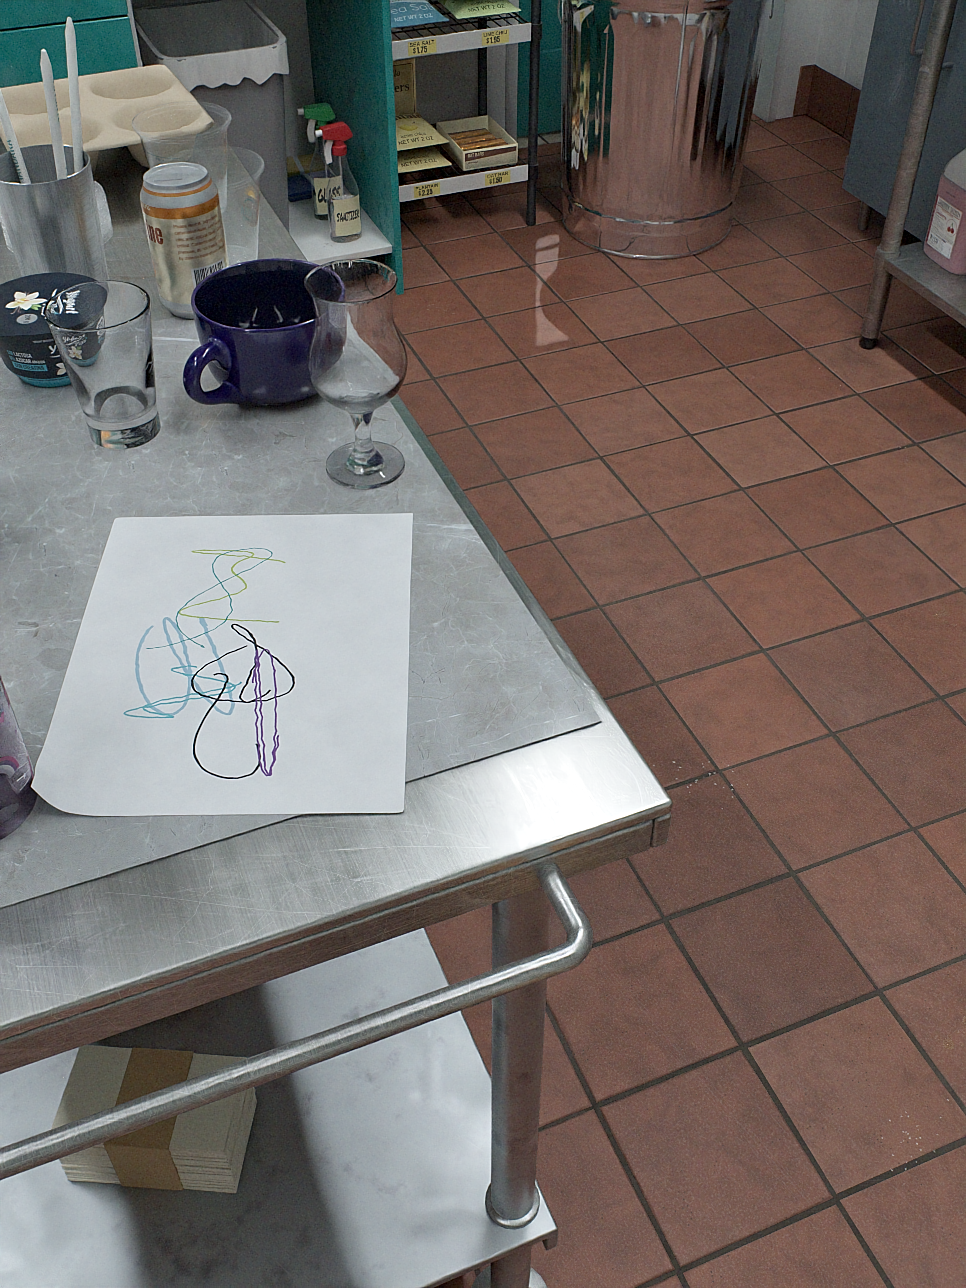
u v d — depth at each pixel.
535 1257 1.400
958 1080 1.554
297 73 3.224
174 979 0.644
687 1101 1.534
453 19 3.025
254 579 0.863
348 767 0.737
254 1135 1.235
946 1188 1.457
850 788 1.900
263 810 0.713
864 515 2.399
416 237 3.285
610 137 2.997
